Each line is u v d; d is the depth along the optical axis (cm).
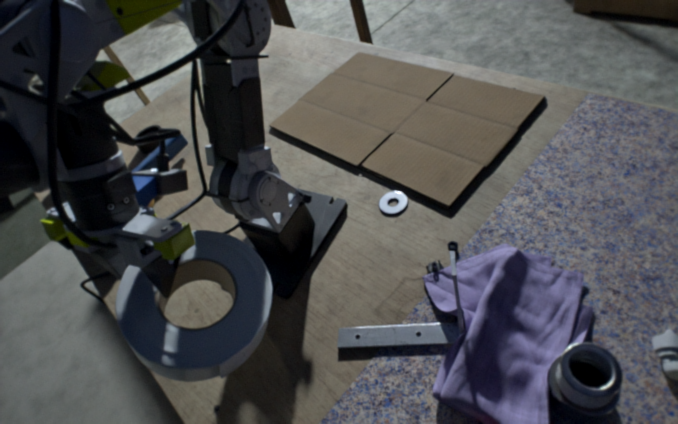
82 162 33.5
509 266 47.5
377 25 273.1
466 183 60.1
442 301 49.4
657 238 47.7
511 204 56.4
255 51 46.3
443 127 69.2
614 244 48.7
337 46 99.2
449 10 260.1
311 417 45.6
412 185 62.7
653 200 51.0
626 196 52.3
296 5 333.7
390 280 54.1
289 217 56.6
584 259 48.6
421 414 42.7
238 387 50.2
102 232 36.2
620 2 203.9
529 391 40.4
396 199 62.8
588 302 45.3
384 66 86.4
